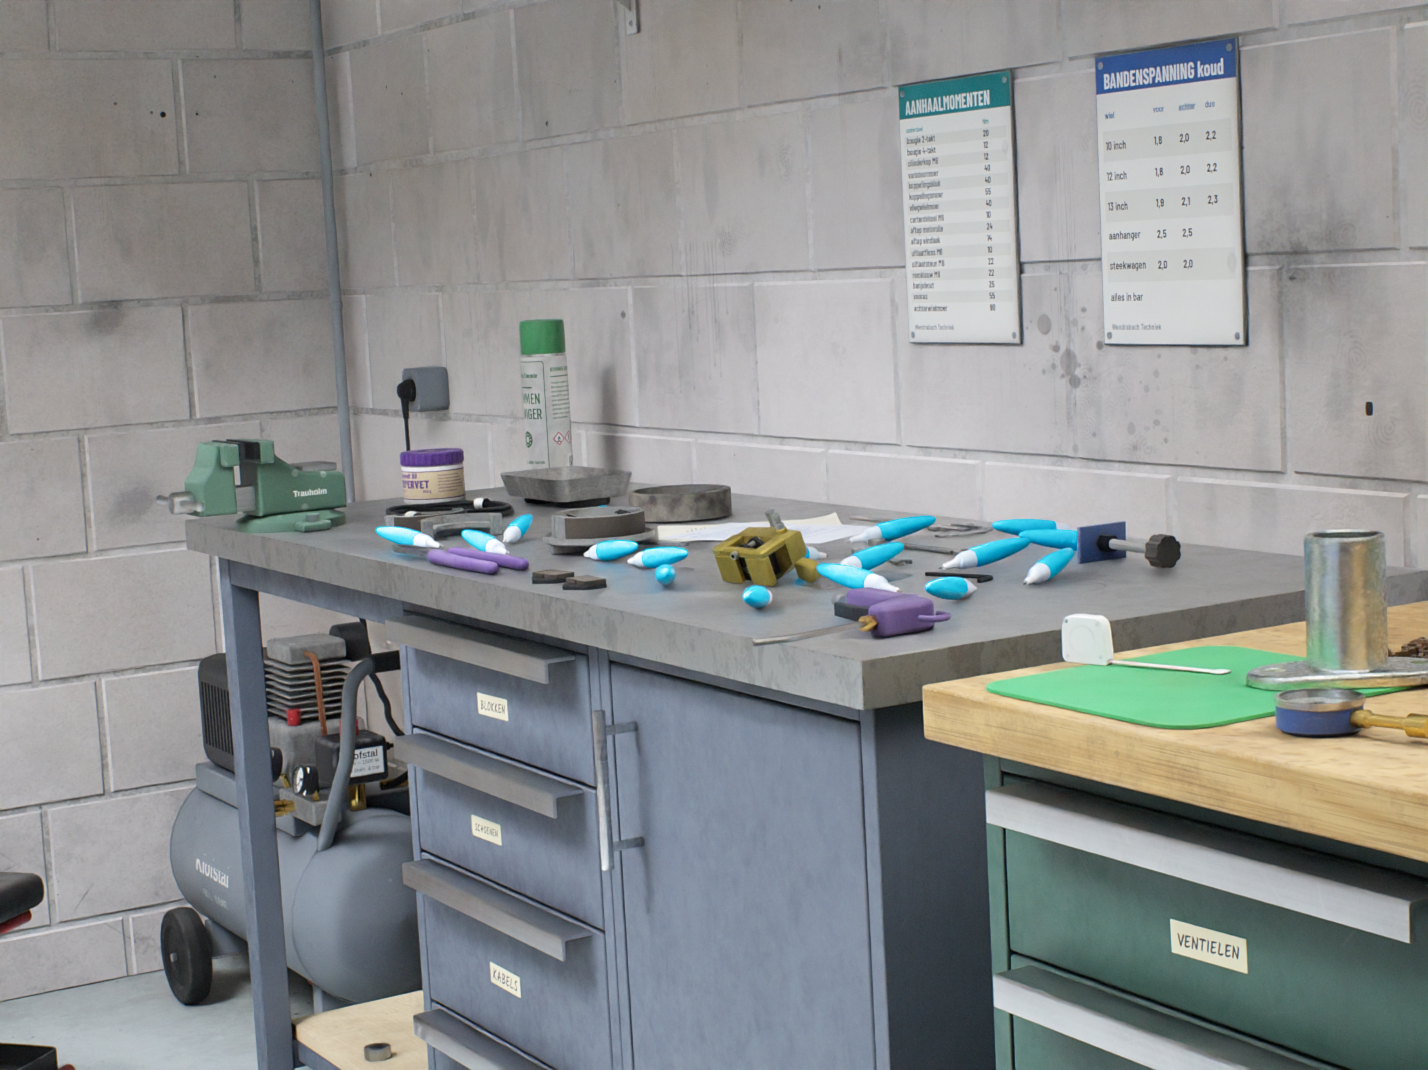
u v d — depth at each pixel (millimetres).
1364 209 2199
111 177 4092
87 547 4118
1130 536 2527
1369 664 1631
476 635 2507
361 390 4268
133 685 4171
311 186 4271
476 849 2598
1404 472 2191
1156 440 2476
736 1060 2158
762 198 3072
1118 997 1633
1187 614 2032
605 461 3511
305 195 4267
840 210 2923
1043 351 2619
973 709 1693
